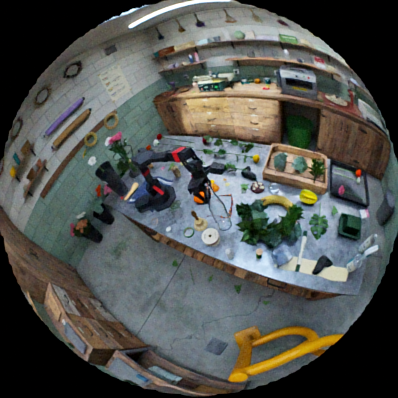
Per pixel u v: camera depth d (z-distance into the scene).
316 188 0.846
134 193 1.326
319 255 0.678
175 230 1.023
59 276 1.371
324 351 0.326
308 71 1.321
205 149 1.319
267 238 0.788
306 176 0.956
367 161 1.432
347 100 1.388
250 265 0.780
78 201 2.105
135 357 1.045
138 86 2.385
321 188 0.821
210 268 1.699
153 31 1.789
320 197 0.853
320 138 1.793
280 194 0.956
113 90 2.027
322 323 0.917
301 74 1.300
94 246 2.310
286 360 0.316
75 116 1.684
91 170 2.193
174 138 1.630
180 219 1.059
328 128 1.602
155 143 1.613
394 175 0.783
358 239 0.611
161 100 2.638
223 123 2.520
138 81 2.339
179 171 1.253
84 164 2.063
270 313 1.235
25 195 1.159
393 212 0.802
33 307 0.471
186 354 1.148
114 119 2.265
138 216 1.172
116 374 0.509
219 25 1.432
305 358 0.654
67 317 0.767
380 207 1.112
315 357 0.534
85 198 2.204
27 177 1.174
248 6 0.724
